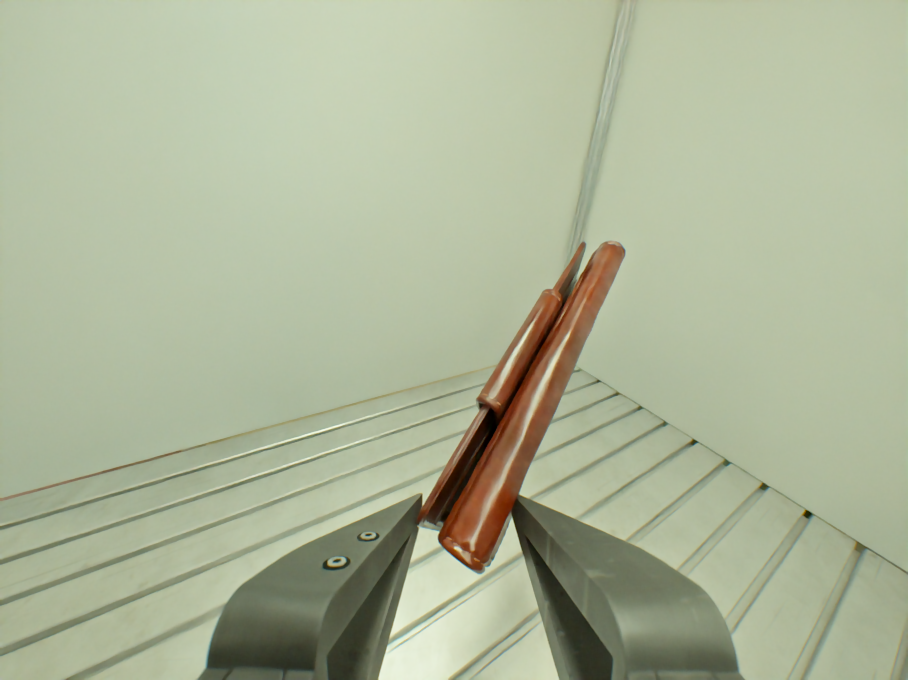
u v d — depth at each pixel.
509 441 0.117
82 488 0.421
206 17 0.320
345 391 0.595
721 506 0.461
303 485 0.449
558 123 0.582
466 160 0.524
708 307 0.529
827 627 0.338
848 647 0.318
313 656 0.052
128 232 0.358
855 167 0.370
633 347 0.660
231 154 0.374
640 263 0.615
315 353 0.534
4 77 0.275
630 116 0.581
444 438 0.555
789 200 0.423
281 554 0.366
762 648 0.315
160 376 0.434
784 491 0.483
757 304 0.472
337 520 0.407
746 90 0.439
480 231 0.596
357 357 0.578
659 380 0.624
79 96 0.300
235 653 0.053
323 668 0.055
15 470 0.396
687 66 0.492
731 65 0.448
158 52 0.314
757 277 0.467
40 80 0.285
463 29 0.440
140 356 0.413
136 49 0.306
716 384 0.539
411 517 0.112
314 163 0.420
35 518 0.387
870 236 0.369
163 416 0.457
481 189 0.560
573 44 0.531
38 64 0.281
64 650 0.280
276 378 0.518
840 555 0.405
